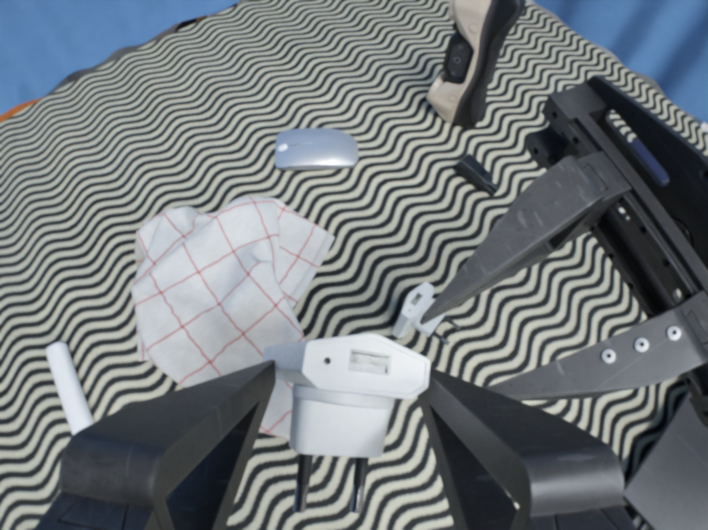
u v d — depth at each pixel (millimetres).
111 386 374
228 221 432
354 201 486
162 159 506
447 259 455
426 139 537
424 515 336
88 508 59
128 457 64
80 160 502
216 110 548
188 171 498
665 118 594
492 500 95
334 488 344
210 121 538
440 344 410
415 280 442
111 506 61
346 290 433
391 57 616
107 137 521
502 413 89
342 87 578
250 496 338
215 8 654
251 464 350
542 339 416
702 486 320
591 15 645
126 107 548
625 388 110
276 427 352
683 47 563
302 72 591
